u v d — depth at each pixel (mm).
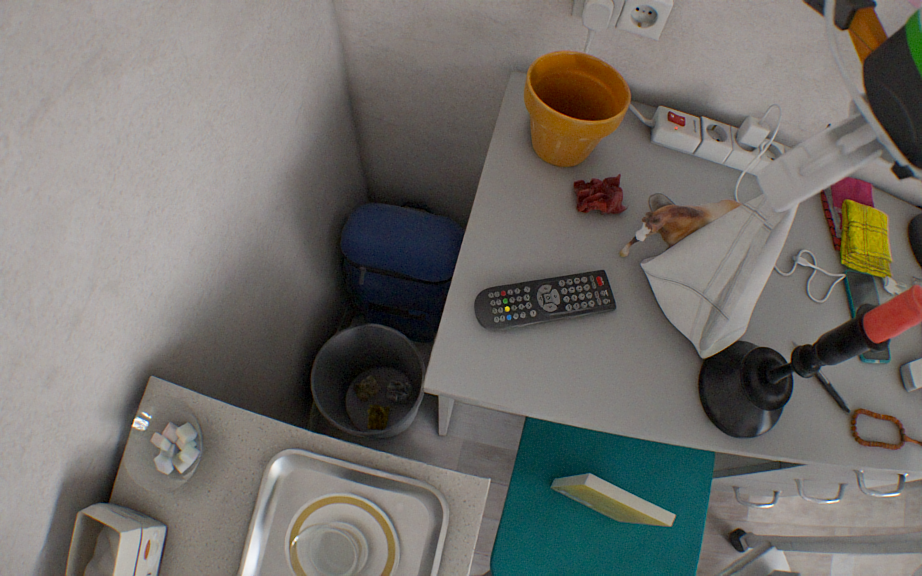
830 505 1214
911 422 575
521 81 779
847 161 269
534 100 594
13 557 272
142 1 339
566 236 657
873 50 258
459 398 565
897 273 692
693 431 556
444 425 1058
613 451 829
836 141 271
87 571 342
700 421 562
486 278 621
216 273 617
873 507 1210
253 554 408
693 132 718
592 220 672
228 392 717
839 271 678
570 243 653
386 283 1098
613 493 603
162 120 429
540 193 684
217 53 484
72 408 369
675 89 755
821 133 274
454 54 801
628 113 770
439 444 1239
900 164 248
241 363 748
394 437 1236
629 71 748
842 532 1176
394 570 409
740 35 624
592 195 668
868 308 368
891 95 234
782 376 493
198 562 404
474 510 457
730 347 585
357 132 1049
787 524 1188
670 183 714
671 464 825
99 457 415
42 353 323
